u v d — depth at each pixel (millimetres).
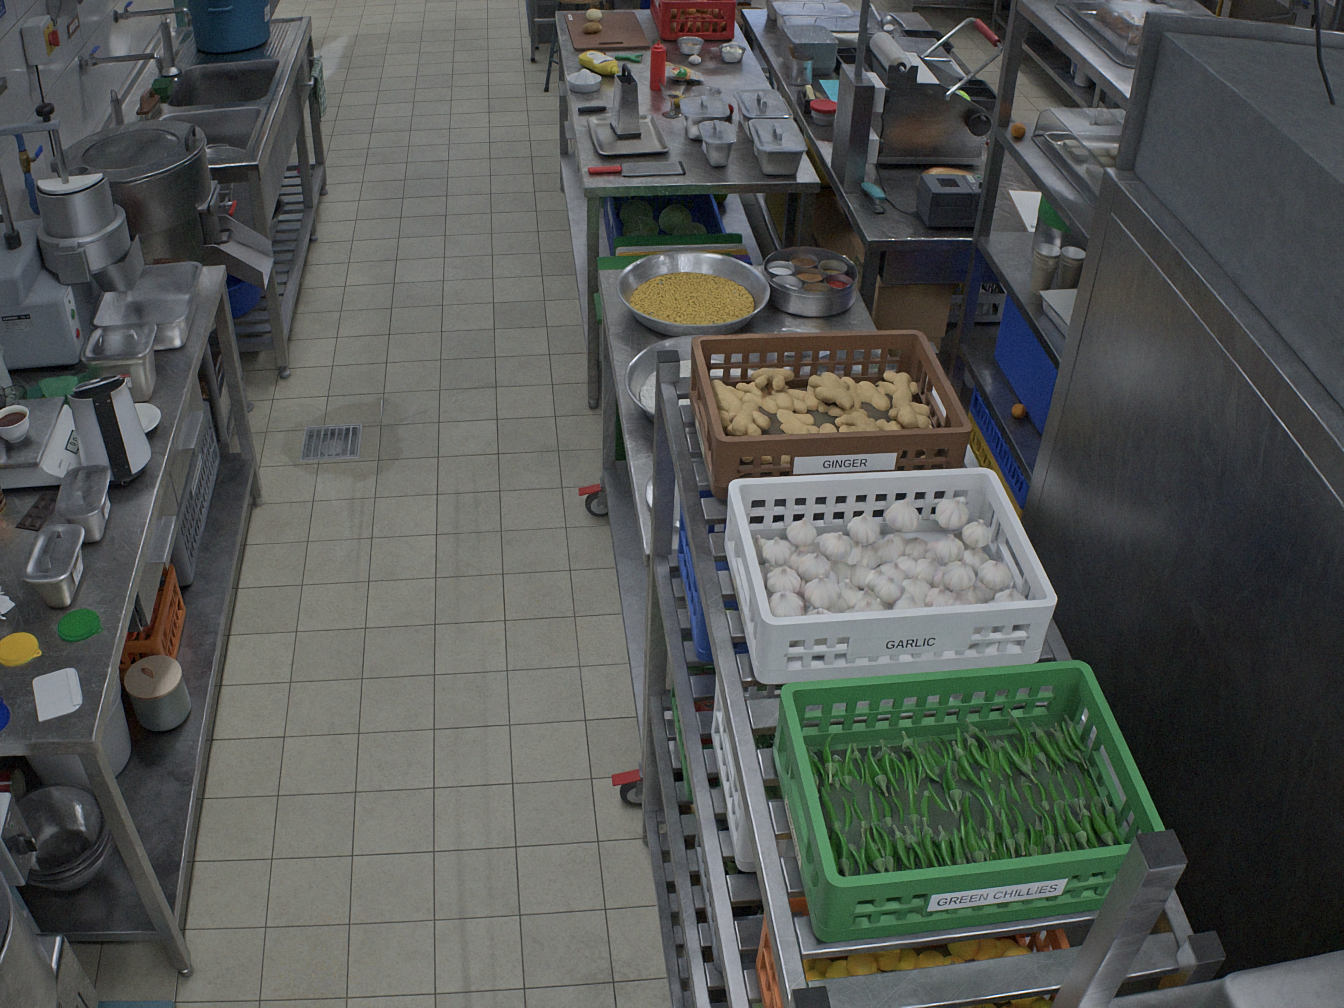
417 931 2963
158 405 3070
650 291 3469
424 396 4618
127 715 3174
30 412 2890
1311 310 1701
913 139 4133
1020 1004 1711
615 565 3690
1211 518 1940
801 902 1753
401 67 7159
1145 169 2158
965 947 1771
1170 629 2094
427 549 3992
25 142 3617
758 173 4115
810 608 1798
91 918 2711
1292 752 1727
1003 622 1702
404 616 3766
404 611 3782
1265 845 1800
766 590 1825
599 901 3045
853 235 4573
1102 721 1547
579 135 4318
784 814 1576
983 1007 1687
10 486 2790
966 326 3903
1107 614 2338
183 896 3001
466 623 3751
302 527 4058
